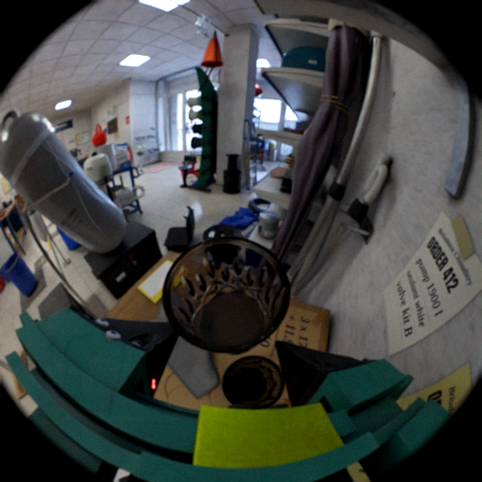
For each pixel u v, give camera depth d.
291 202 0.545
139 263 1.238
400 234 0.164
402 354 0.080
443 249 0.071
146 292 0.333
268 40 1.457
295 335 0.283
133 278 1.202
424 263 0.100
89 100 2.734
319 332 0.284
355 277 0.290
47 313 0.474
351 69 0.192
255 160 3.008
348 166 0.309
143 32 0.726
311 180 0.438
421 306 0.085
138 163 4.341
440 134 0.054
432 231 0.093
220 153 2.782
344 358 0.061
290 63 0.353
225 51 1.493
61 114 2.310
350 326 0.229
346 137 0.433
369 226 0.277
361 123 0.236
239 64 1.624
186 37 1.269
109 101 3.201
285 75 0.391
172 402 0.161
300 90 0.568
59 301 0.588
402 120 0.136
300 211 0.535
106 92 2.824
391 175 0.204
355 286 0.276
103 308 0.956
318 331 0.286
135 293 0.330
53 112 1.696
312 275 0.435
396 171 0.185
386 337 0.122
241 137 2.459
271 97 4.544
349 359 0.058
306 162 0.426
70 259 1.272
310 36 0.257
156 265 0.409
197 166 3.257
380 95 0.193
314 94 0.572
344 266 0.376
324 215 0.406
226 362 0.237
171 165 4.627
